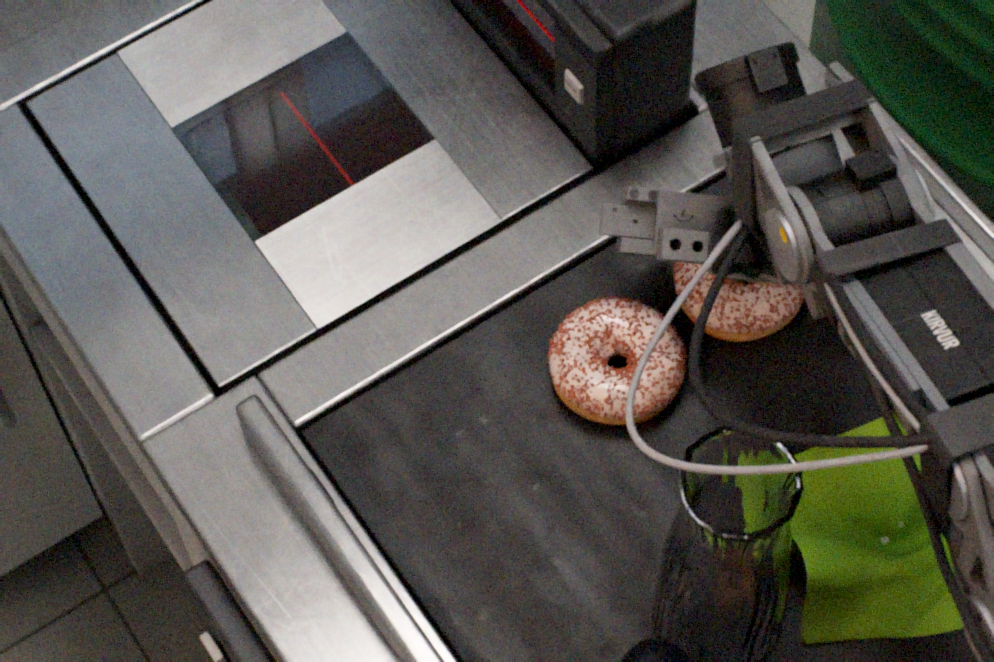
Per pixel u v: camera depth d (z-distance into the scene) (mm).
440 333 1377
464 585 1289
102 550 2250
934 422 962
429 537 1307
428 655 1225
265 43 1509
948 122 1738
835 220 1080
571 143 1452
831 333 1370
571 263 1405
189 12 1534
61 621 2209
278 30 1514
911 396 976
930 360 1007
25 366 1879
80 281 1410
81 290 1406
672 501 1313
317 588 1288
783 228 1089
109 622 2206
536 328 1381
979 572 995
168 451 1341
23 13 1561
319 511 1276
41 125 1480
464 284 1396
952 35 1653
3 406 1825
